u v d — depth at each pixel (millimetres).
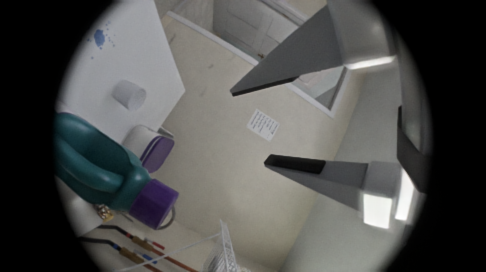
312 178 73
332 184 66
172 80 582
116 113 398
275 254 1497
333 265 1030
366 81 1873
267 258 1480
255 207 1517
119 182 184
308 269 1198
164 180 1410
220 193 1478
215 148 1517
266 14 2052
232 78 1624
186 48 1579
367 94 1733
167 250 930
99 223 600
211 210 1448
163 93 575
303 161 80
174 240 1082
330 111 1761
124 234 767
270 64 53
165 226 982
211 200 1458
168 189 217
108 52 275
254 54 2856
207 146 1507
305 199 1609
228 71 1625
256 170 1559
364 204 57
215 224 1440
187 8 1832
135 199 188
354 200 62
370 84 1766
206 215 1436
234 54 1658
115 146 206
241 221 1481
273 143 1619
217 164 1503
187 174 1449
